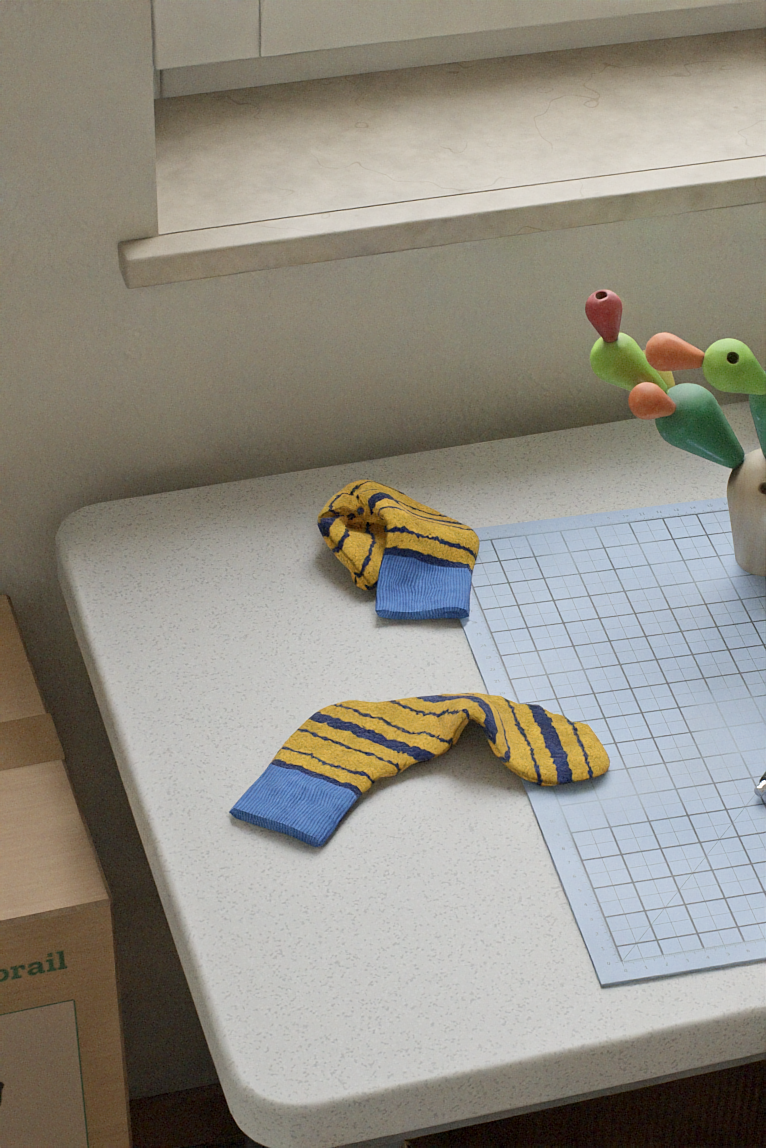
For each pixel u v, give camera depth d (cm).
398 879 168.2
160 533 195.8
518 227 198.0
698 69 215.4
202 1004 160.8
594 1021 159.0
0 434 198.6
